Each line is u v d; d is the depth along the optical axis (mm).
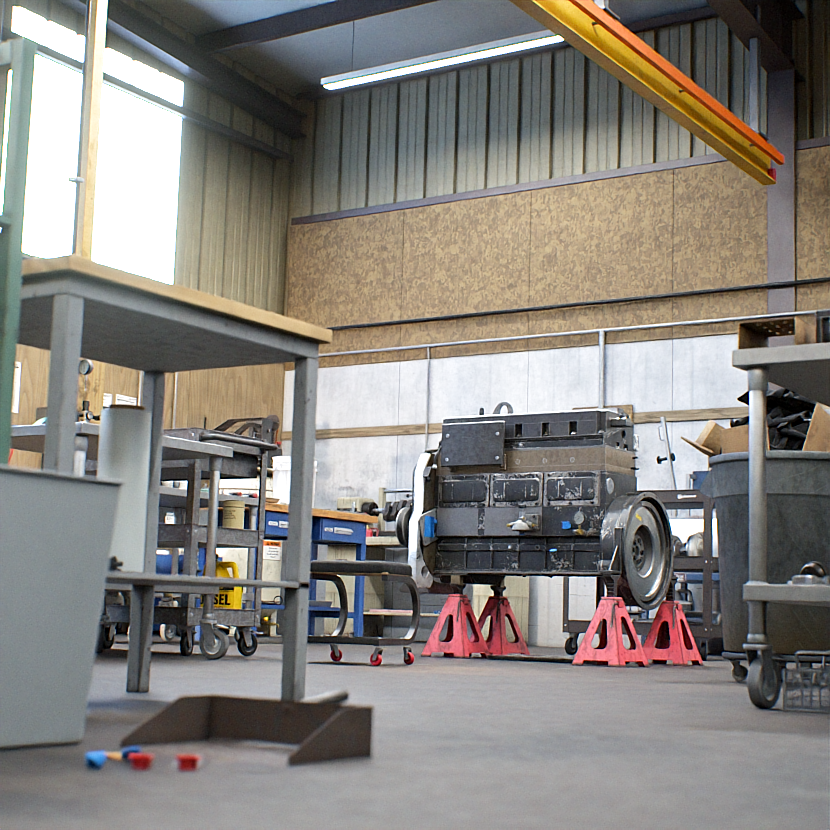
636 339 11165
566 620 8737
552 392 11519
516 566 7245
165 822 1374
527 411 11620
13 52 2441
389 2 11429
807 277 10489
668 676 5631
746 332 3744
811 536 5108
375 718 2843
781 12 10843
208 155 12610
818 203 10514
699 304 10919
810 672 3524
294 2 11821
